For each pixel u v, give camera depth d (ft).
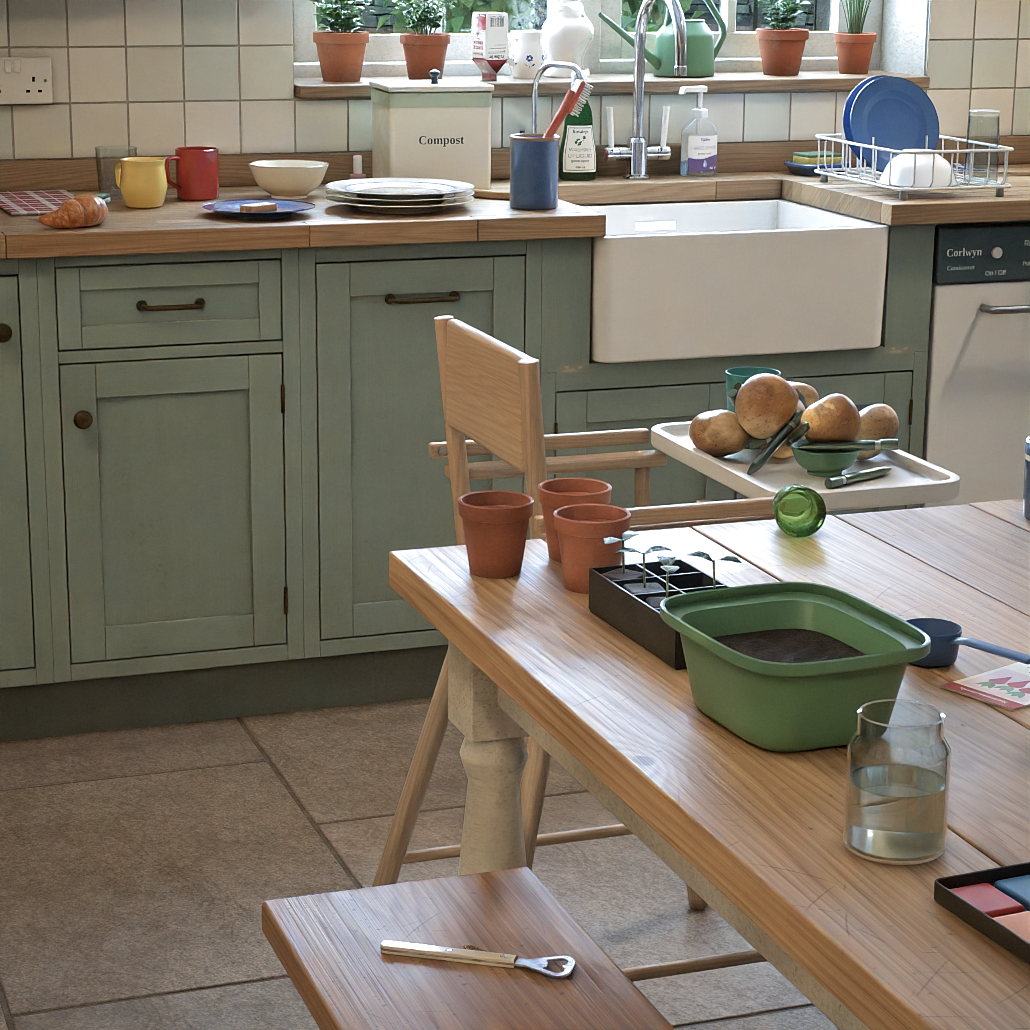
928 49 16.336
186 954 10.701
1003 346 14.845
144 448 13.127
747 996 10.336
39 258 12.652
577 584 7.752
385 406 13.554
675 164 15.839
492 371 9.232
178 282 12.942
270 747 13.395
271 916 7.584
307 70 15.562
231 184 14.839
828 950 5.140
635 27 15.309
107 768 13.037
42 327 12.747
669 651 6.986
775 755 6.258
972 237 14.564
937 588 7.857
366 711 14.023
